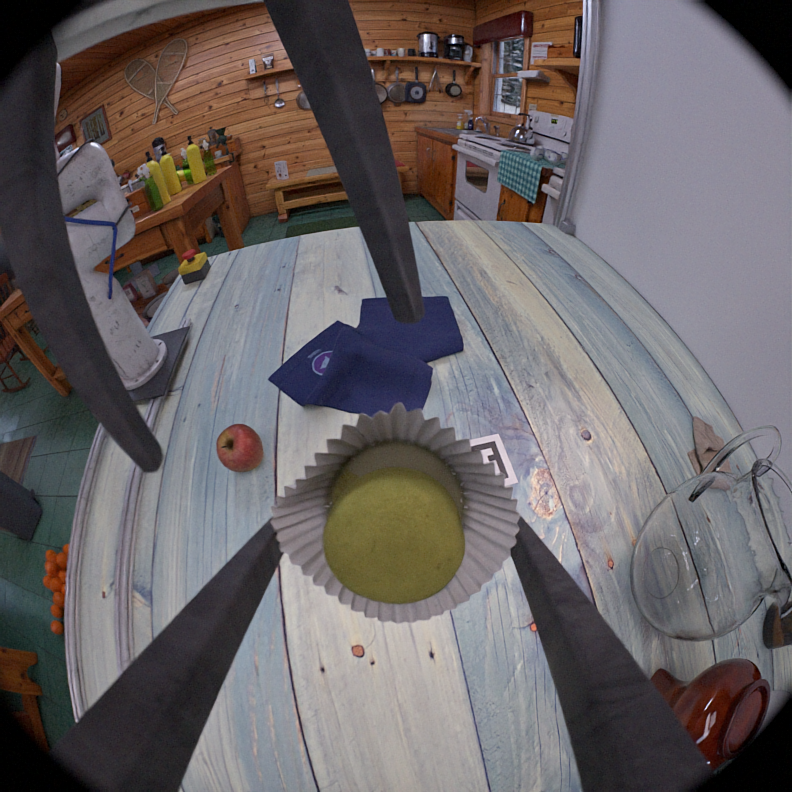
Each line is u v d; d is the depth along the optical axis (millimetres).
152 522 320
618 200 600
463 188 2006
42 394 1510
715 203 312
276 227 2803
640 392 435
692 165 323
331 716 194
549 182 1089
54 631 505
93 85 976
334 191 3032
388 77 2098
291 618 264
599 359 484
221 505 343
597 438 387
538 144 1670
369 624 263
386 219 70
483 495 102
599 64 383
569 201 790
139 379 436
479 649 239
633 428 392
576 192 756
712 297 406
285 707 196
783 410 252
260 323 562
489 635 248
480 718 187
